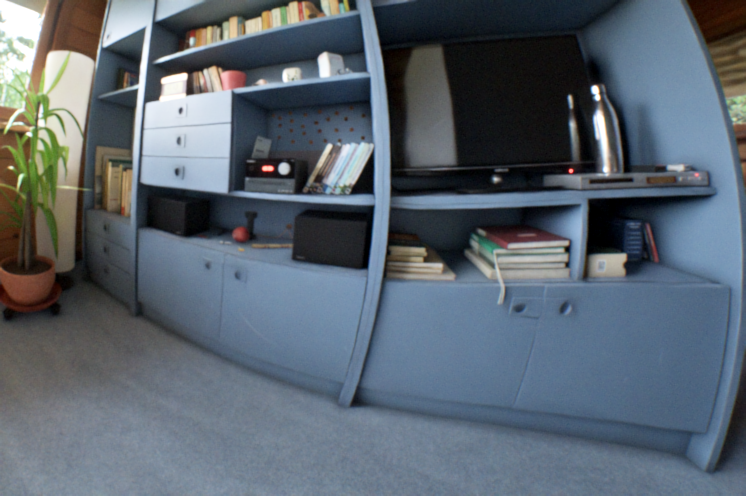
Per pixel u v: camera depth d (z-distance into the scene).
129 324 0.978
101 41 1.571
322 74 0.894
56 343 0.739
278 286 0.709
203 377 0.674
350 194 0.762
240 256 0.828
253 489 0.257
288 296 0.683
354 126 0.935
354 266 0.639
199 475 0.299
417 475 0.193
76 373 0.607
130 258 1.112
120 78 1.658
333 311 0.592
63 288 1.182
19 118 1.436
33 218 1.438
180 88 1.155
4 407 0.374
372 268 0.547
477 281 0.386
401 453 0.259
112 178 1.458
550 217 0.340
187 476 0.295
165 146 1.085
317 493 0.224
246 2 1.067
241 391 0.602
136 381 0.626
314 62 1.071
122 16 1.485
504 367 0.253
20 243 0.990
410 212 0.753
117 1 1.568
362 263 0.635
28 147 1.457
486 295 0.348
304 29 0.837
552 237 0.297
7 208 1.304
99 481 0.253
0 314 0.806
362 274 0.594
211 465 0.328
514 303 0.291
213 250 0.883
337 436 0.368
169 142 1.074
